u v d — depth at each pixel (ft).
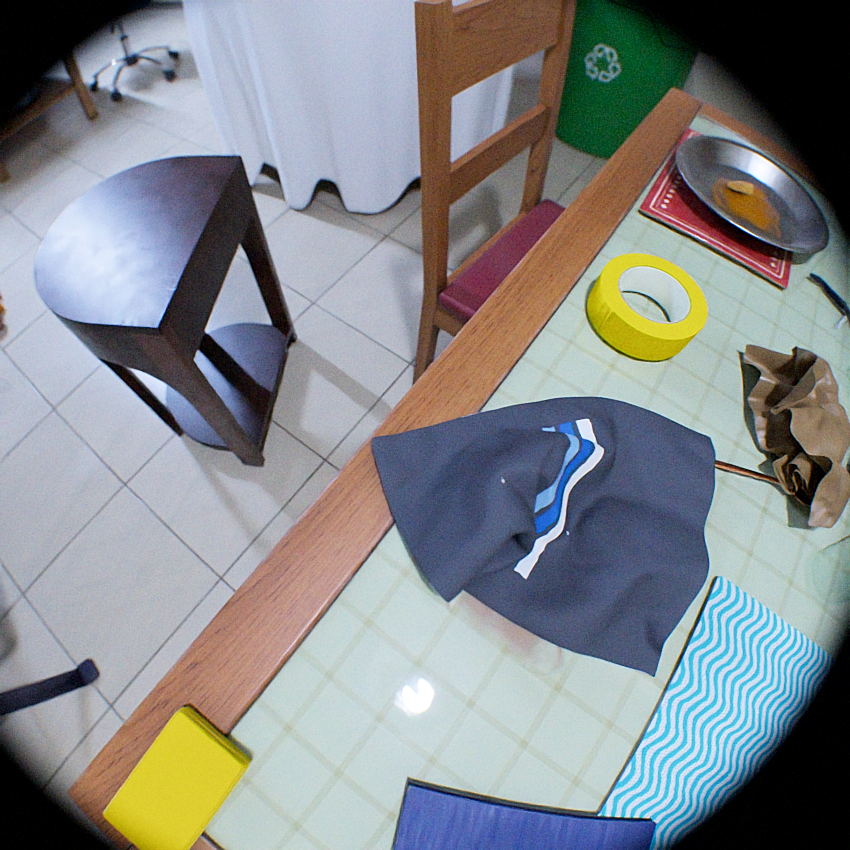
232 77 4.237
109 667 3.200
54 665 3.186
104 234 2.420
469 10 1.627
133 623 3.351
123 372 3.089
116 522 3.708
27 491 3.828
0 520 3.704
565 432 1.281
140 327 2.119
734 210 1.793
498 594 1.100
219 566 3.555
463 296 2.770
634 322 1.370
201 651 1.084
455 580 0.983
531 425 1.301
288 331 4.237
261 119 4.544
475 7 1.638
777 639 1.062
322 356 4.430
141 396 3.361
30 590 3.440
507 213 5.339
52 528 3.679
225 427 3.166
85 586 3.468
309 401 4.208
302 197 5.180
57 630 3.307
